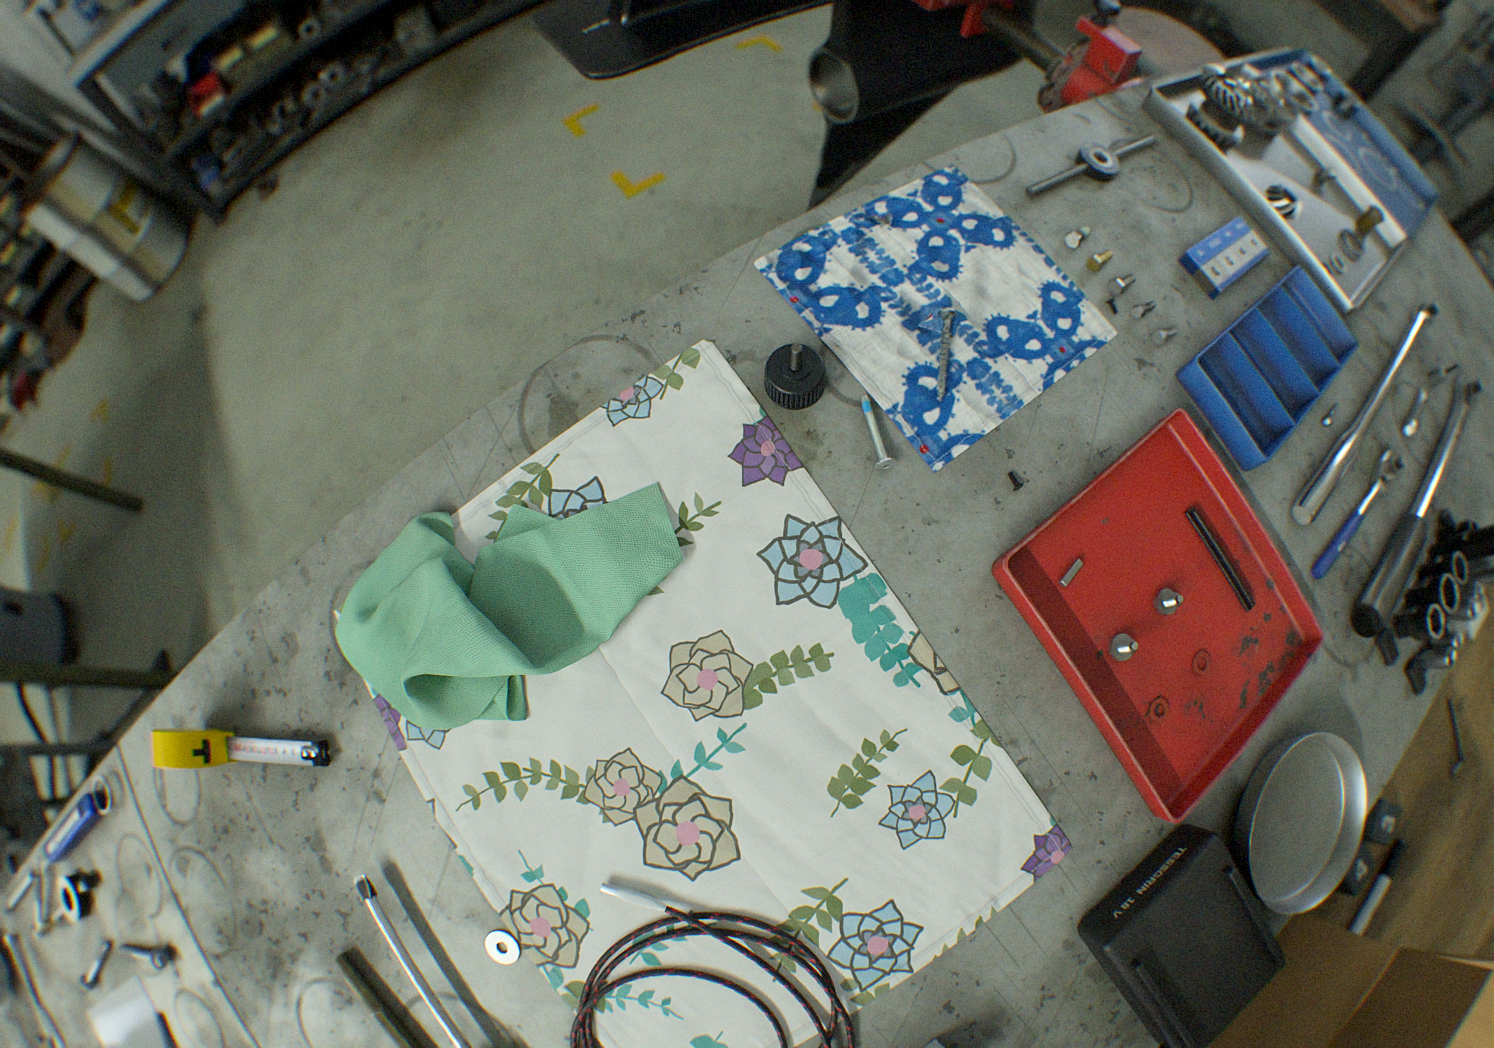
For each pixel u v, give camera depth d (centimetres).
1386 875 40.3
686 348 40.1
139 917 27.8
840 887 33.0
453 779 33.4
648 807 33.6
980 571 37.5
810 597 36.7
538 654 34.7
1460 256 50.3
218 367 135.7
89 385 133.8
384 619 33.7
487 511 37.2
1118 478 38.9
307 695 33.9
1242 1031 33.3
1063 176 44.1
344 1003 28.8
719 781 34.2
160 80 105.1
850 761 34.7
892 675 35.9
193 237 148.2
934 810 34.1
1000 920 32.7
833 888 32.9
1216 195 46.7
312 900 30.6
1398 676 36.6
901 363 40.3
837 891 32.9
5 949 22.4
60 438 128.7
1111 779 34.8
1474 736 45.0
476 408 134.0
